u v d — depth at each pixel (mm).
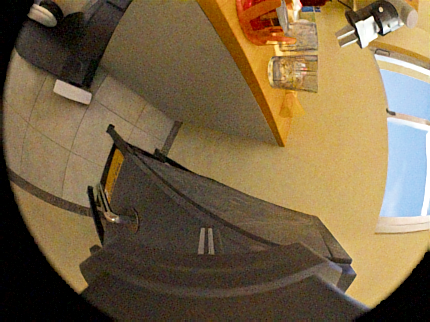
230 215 175
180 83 370
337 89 547
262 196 491
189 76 318
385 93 458
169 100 550
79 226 240
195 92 389
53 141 273
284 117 453
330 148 459
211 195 263
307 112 571
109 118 557
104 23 310
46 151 230
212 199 233
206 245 64
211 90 344
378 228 234
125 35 229
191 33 191
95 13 256
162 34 207
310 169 461
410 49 346
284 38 216
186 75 319
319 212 370
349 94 507
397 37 429
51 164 249
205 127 731
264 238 120
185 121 794
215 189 355
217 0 129
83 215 323
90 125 464
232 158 626
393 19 123
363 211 286
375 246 180
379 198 271
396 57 462
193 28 180
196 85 348
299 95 627
